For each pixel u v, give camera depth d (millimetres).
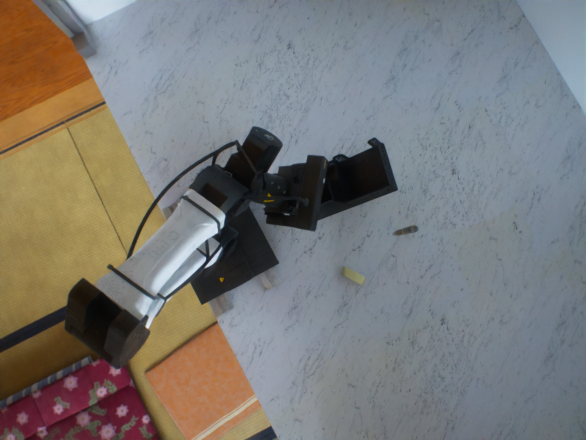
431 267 872
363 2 923
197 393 1709
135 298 448
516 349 859
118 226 1777
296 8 919
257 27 914
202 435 1692
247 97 899
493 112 904
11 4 1861
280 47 911
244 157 565
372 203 882
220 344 1728
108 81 898
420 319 861
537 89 911
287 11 918
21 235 1767
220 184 534
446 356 855
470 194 887
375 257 872
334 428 839
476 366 854
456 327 861
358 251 872
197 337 1732
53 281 1752
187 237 495
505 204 886
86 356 1726
